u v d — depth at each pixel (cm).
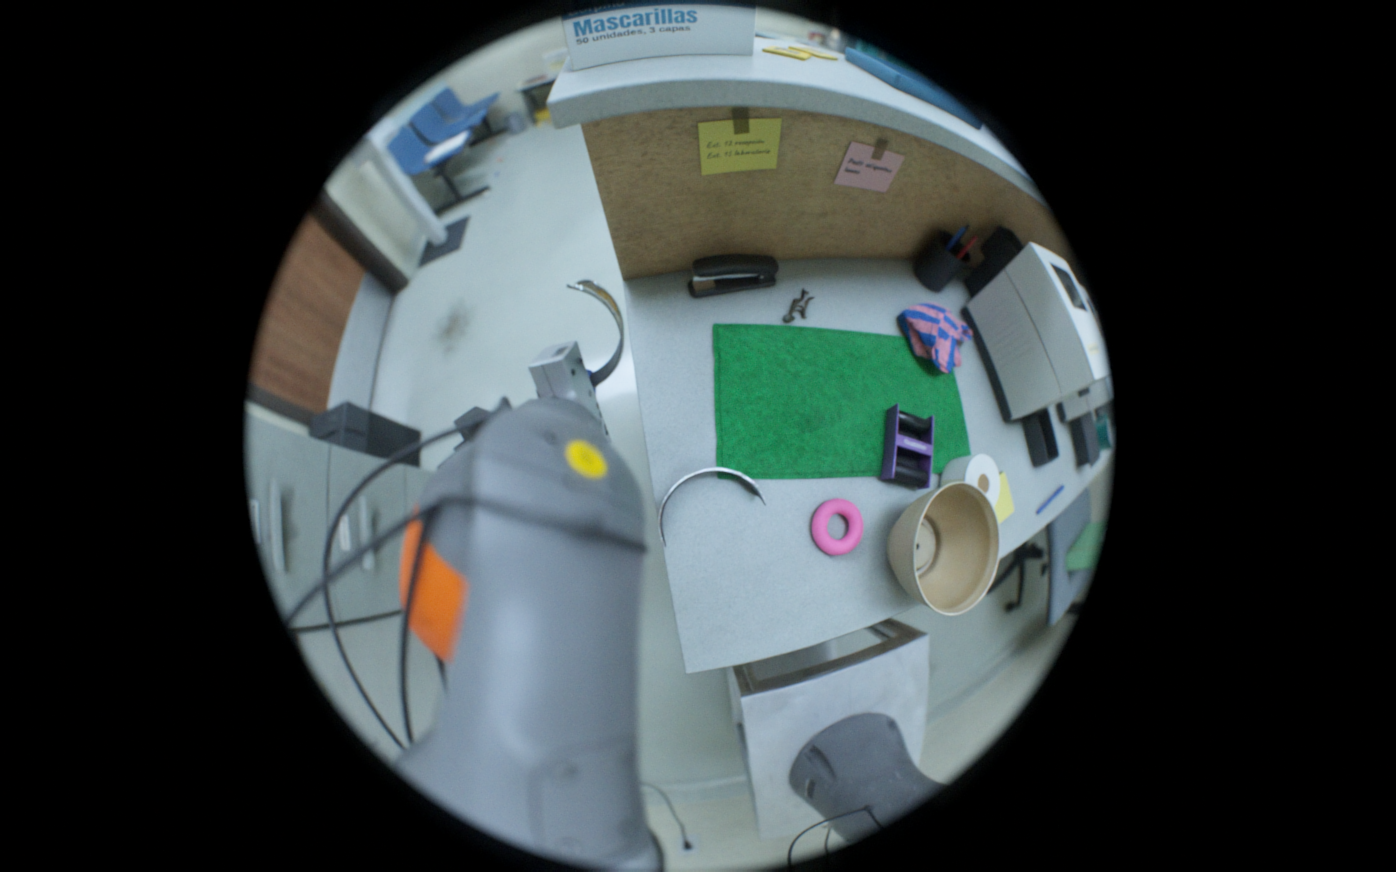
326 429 77.3
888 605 36.4
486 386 127.9
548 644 8.8
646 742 91.4
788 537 39.5
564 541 11.2
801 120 24.9
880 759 28.6
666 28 13.5
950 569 33.6
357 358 119.1
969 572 30.6
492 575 9.3
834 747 35.5
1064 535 57.8
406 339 138.1
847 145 27.8
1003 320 36.8
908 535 30.3
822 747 36.9
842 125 24.9
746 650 36.1
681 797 78.4
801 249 48.0
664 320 47.6
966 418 42.3
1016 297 32.2
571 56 14.9
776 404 43.4
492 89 156.4
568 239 147.1
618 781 8.0
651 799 78.1
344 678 43.6
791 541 39.3
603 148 26.9
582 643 9.6
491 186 168.8
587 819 6.0
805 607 37.1
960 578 31.3
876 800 20.4
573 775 6.9
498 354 131.5
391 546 70.7
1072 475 37.9
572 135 181.1
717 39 15.1
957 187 30.5
